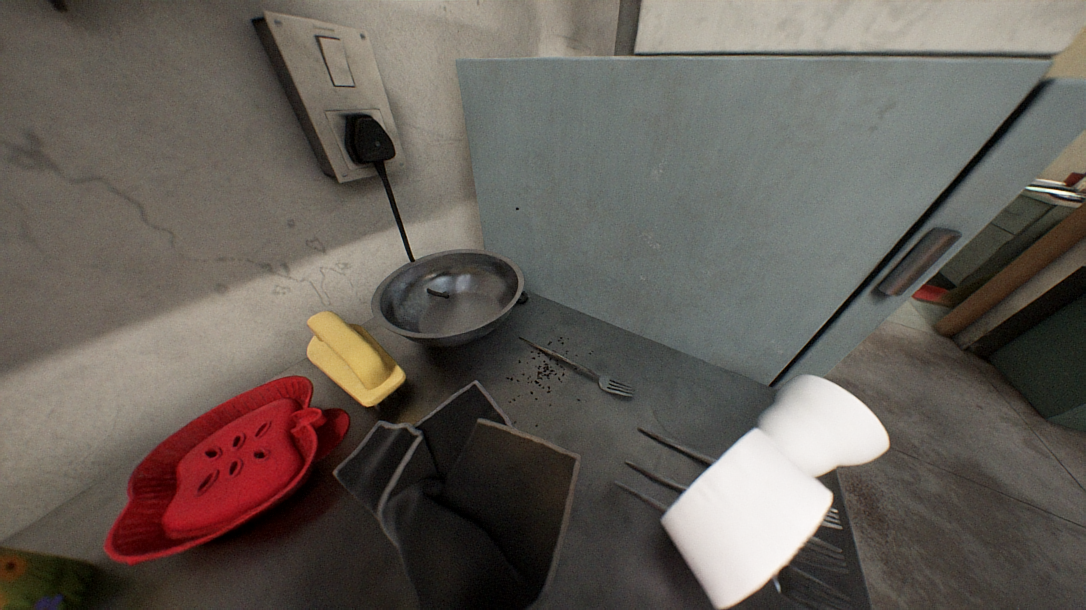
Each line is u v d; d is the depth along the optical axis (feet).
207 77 0.772
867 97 0.702
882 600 2.337
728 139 0.895
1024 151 0.620
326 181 1.098
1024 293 4.260
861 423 0.736
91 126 0.648
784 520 0.471
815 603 0.626
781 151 0.844
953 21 0.583
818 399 0.802
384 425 0.929
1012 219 5.495
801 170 0.843
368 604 0.606
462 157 1.652
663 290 1.322
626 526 0.735
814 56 0.715
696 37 0.807
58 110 0.608
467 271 1.557
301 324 1.182
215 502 0.680
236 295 0.971
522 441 0.893
